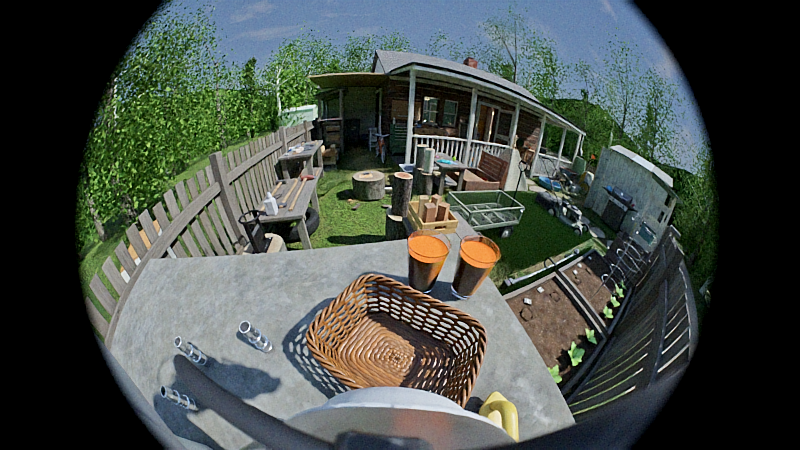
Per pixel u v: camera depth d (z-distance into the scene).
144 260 0.289
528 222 2.595
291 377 0.235
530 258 1.877
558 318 0.887
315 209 2.374
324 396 0.219
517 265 1.788
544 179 4.973
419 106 5.128
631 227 2.217
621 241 1.092
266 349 0.251
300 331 0.322
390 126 5.253
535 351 0.281
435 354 0.303
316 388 0.229
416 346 0.316
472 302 0.411
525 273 1.799
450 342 0.327
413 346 0.316
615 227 2.482
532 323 0.895
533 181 4.935
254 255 0.486
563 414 0.131
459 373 0.233
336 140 5.594
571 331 0.774
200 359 0.161
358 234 2.280
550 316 0.913
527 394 0.204
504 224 2.024
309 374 0.249
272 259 0.484
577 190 4.593
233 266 0.432
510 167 3.582
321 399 0.213
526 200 3.234
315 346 0.216
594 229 2.668
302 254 0.516
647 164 1.554
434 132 5.190
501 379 0.246
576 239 2.256
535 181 4.978
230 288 0.367
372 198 2.977
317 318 0.254
